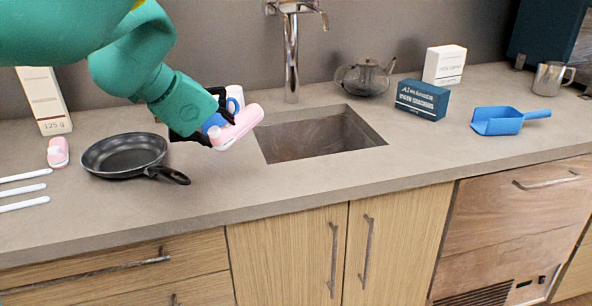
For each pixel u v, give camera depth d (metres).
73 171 0.950
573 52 1.355
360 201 0.940
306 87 1.420
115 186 0.892
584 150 1.059
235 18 1.255
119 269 0.784
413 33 1.467
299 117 1.269
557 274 1.460
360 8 1.358
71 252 0.756
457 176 0.965
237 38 1.289
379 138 1.098
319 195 0.866
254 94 1.368
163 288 0.899
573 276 1.463
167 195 0.860
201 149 1.036
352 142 1.293
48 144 1.070
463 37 1.540
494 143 1.044
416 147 1.030
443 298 1.321
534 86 1.335
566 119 1.164
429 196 1.003
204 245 0.870
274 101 1.311
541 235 1.260
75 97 1.236
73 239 0.743
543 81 1.301
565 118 1.170
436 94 1.118
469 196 1.052
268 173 0.931
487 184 1.048
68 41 0.220
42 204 0.838
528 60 1.506
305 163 0.968
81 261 0.797
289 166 0.957
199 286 0.929
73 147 1.054
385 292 1.163
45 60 0.223
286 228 0.915
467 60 1.602
